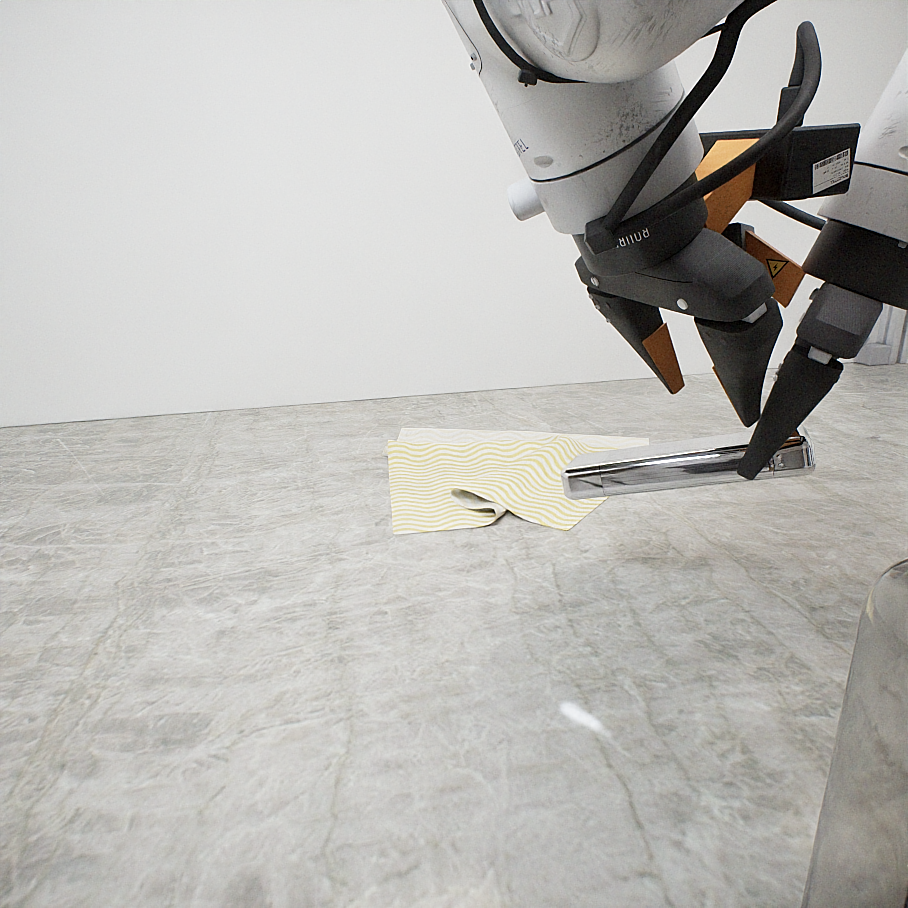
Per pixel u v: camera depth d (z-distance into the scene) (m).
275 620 0.466
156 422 0.993
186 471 0.776
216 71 0.900
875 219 0.322
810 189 0.312
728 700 0.373
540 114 0.261
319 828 0.301
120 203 0.929
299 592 0.502
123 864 0.287
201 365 1.021
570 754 0.339
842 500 0.635
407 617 0.465
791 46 1.039
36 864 0.288
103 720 0.374
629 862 0.280
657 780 0.321
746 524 0.591
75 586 0.522
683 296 0.300
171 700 0.388
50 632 0.461
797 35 0.304
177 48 0.883
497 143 1.000
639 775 0.324
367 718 0.369
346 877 0.278
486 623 0.454
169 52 0.883
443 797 0.315
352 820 0.305
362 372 1.073
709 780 0.320
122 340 0.987
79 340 0.975
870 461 0.735
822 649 0.415
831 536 0.563
